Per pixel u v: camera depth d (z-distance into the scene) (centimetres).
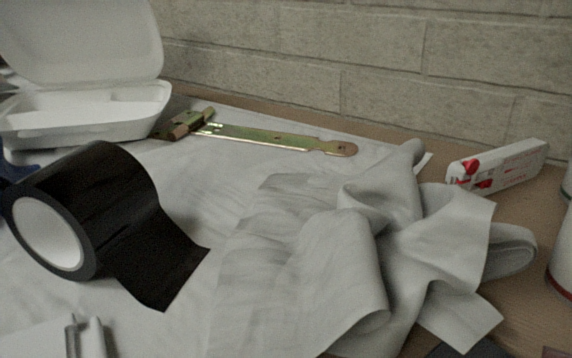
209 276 34.9
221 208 43.3
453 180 39.7
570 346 28.3
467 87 50.6
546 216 40.4
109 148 35.3
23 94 65.3
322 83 61.8
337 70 59.5
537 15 43.6
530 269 34.5
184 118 63.2
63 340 28.4
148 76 68.1
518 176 44.5
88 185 31.9
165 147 55.8
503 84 48.3
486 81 49.1
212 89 75.3
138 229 35.1
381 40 54.0
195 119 60.3
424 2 49.1
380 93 57.3
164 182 48.1
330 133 57.7
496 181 42.5
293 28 60.5
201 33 70.8
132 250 33.9
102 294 33.6
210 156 53.2
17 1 57.3
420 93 54.2
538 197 43.2
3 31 60.1
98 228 31.4
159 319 31.3
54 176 31.4
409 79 54.2
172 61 78.0
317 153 52.9
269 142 55.2
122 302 32.8
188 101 70.3
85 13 60.1
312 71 61.9
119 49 66.1
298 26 59.9
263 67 66.6
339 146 53.5
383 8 52.1
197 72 75.5
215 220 41.6
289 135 56.8
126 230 34.1
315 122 61.4
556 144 47.9
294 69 63.5
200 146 55.7
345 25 55.8
